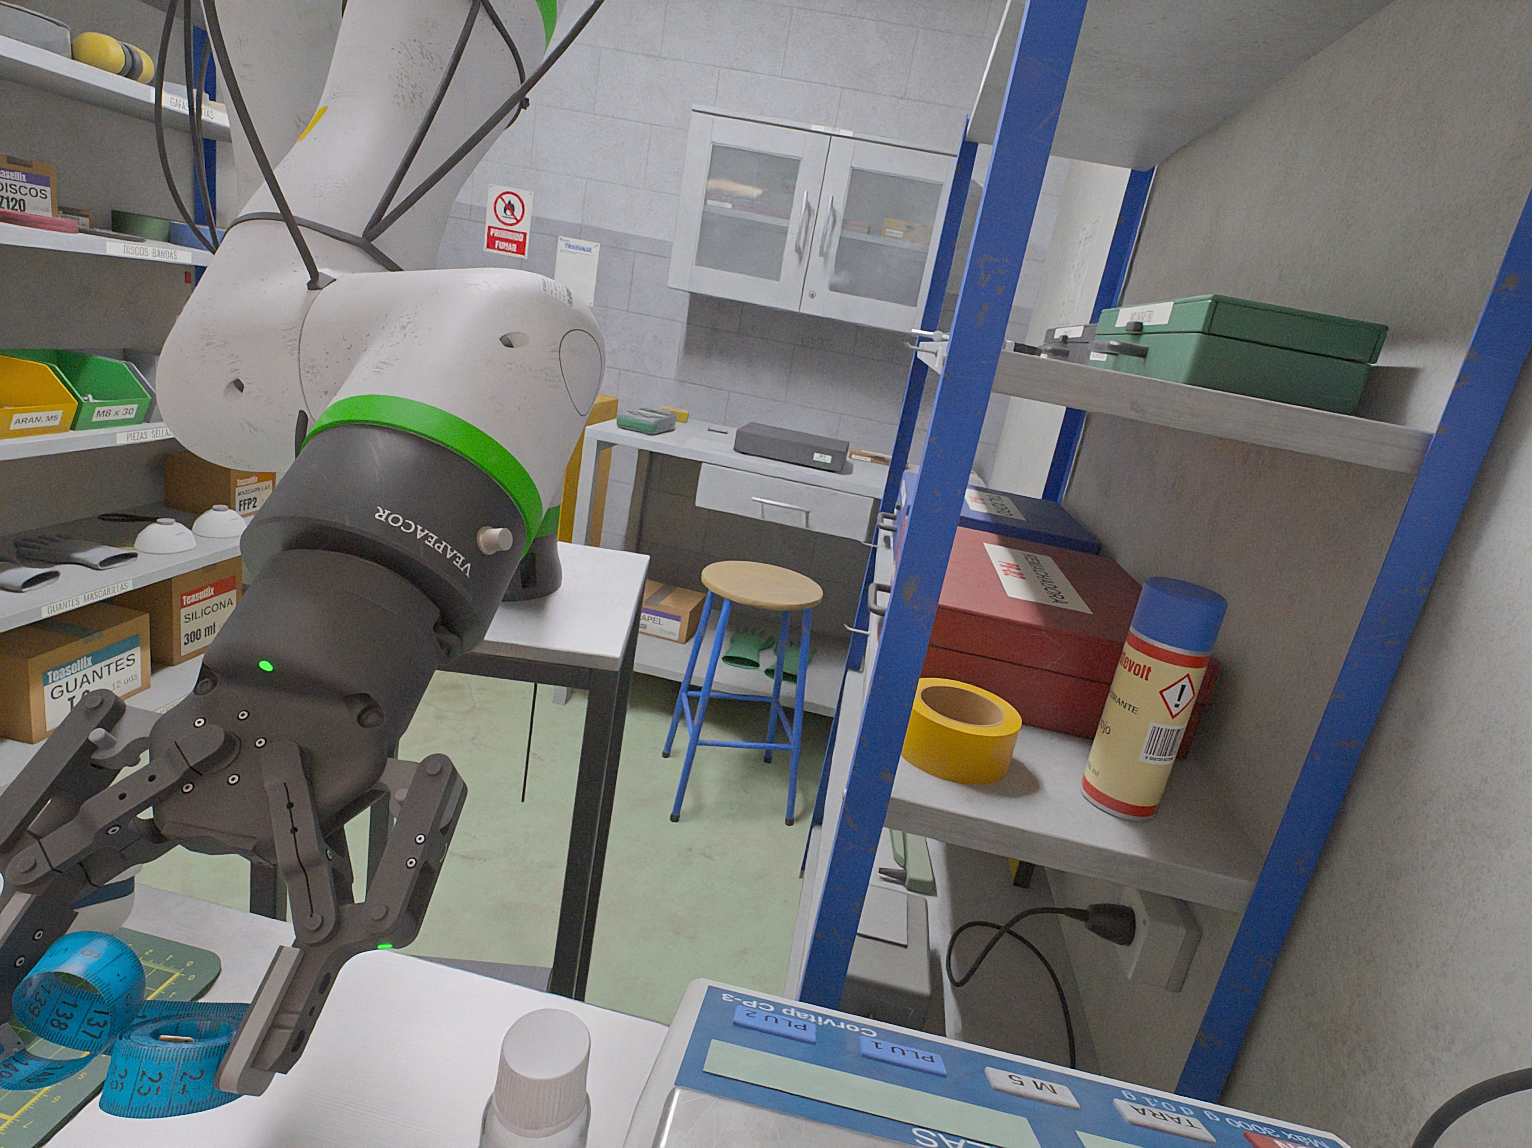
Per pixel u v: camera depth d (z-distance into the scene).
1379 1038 0.542
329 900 0.261
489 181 2.819
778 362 2.838
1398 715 0.589
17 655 1.714
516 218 2.835
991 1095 0.313
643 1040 0.374
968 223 2.651
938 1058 0.332
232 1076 0.233
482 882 1.783
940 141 2.604
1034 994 1.002
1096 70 1.090
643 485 2.957
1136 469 1.290
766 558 3.015
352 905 0.265
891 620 0.627
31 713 1.739
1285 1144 0.323
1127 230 1.584
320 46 0.667
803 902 1.701
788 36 2.589
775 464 2.333
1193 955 0.799
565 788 2.167
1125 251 1.593
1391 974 0.544
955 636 0.835
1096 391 0.574
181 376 0.407
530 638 0.779
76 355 1.780
